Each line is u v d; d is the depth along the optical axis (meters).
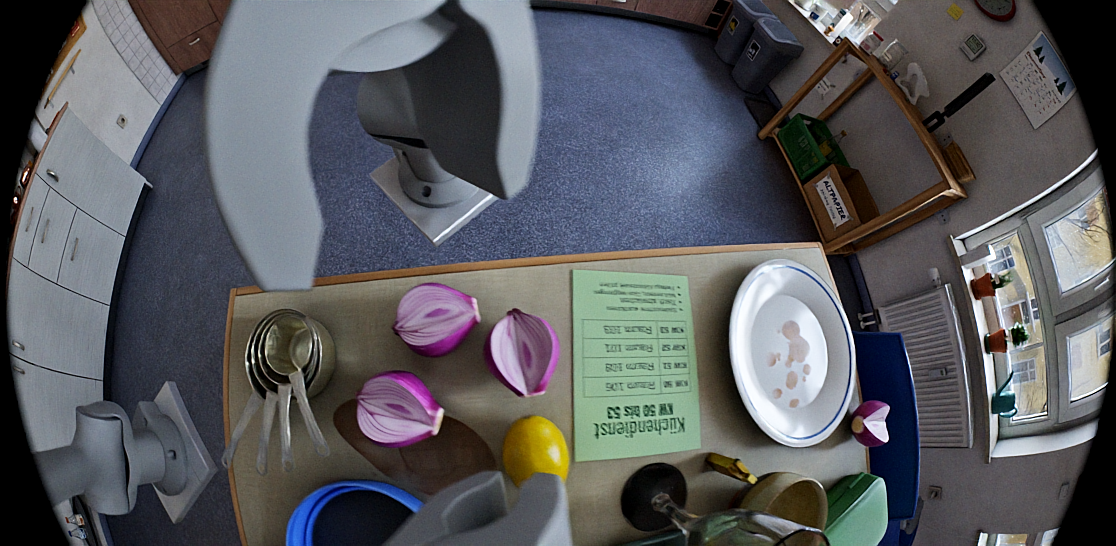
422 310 0.263
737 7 1.499
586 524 0.267
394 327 0.262
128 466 0.118
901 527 0.730
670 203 1.322
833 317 0.373
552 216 1.207
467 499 0.145
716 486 0.295
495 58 0.079
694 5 1.670
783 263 0.375
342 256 1.028
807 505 0.251
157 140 1.001
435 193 0.316
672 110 1.540
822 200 1.305
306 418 0.217
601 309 0.337
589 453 0.289
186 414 0.212
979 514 0.465
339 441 0.254
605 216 1.245
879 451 0.353
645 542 0.258
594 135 1.379
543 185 1.246
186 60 1.023
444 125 0.120
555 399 0.302
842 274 1.405
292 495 0.224
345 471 0.246
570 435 0.293
